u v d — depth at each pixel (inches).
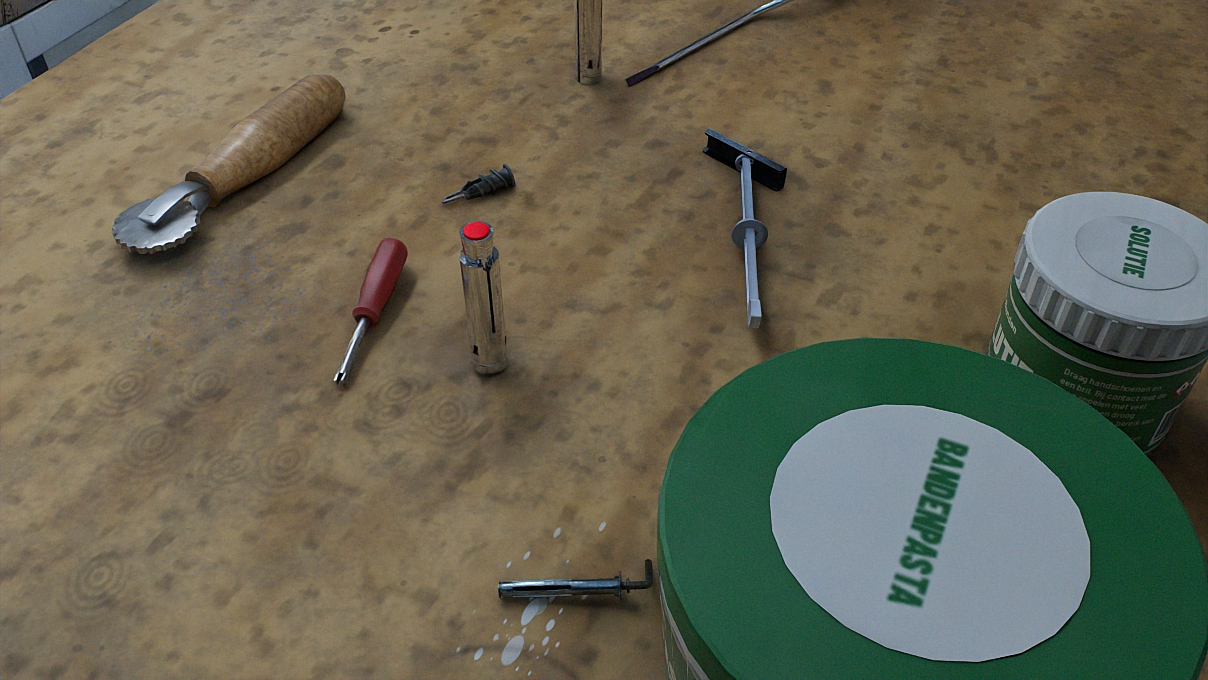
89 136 22.42
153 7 26.37
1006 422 11.94
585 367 17.71
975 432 11.82
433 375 17.58
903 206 20.79
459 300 18.86
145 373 17.60
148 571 14.91
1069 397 12.21
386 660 13.96
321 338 18.18
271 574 14.88
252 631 14.26
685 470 11.45
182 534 15.35
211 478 16.07
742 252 19.81
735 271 19.43
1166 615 10.23
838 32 25.57
